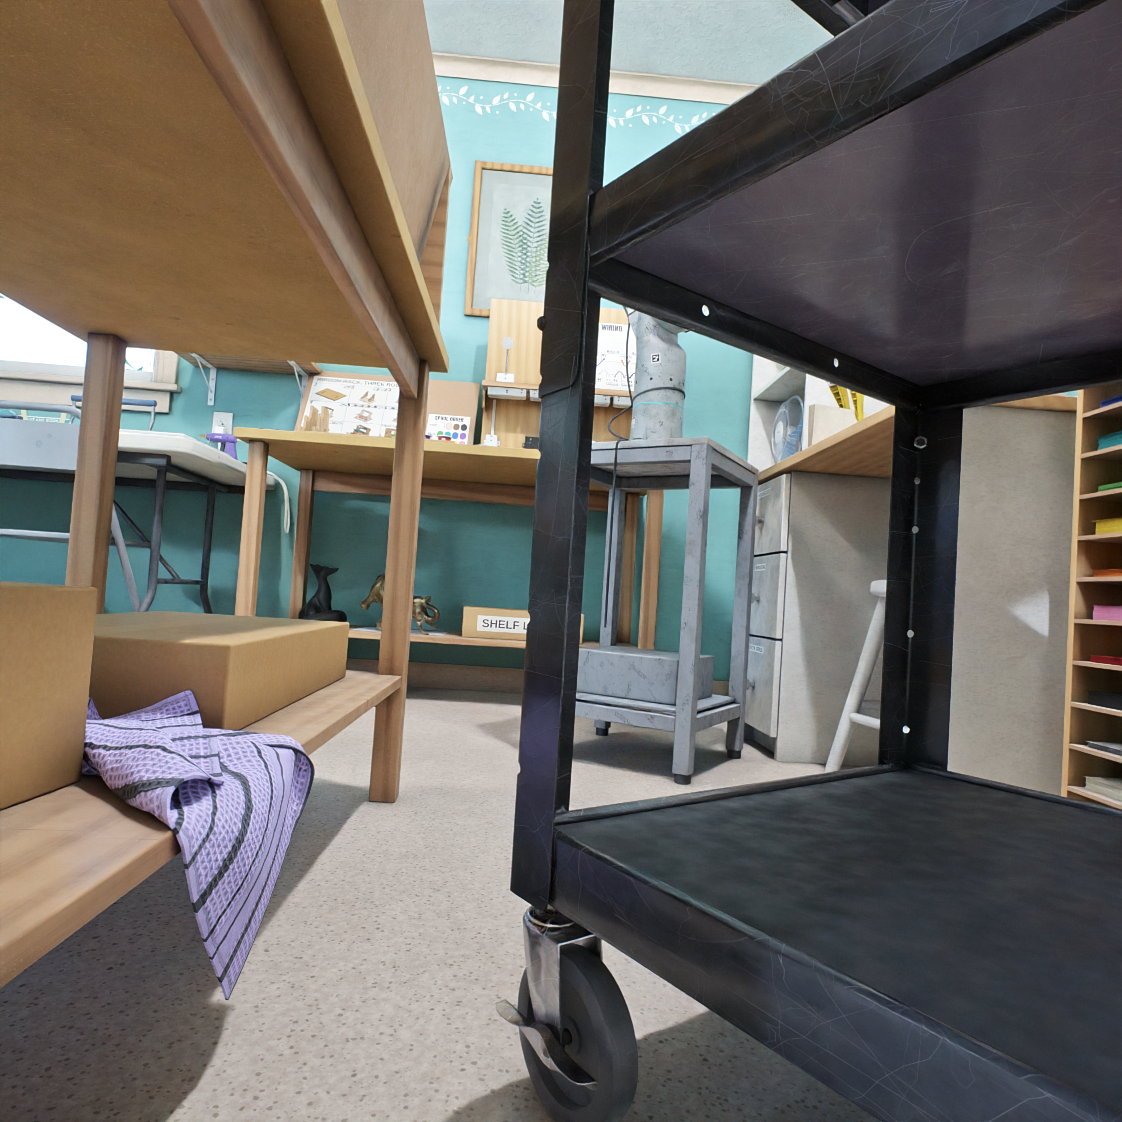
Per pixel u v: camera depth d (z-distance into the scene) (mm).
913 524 917
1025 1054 312
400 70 950
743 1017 392
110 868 383
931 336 756
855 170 481
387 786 1274
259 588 2769
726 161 444
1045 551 1196
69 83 617
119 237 899
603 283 607
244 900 540
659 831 584
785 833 599
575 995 533
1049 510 1199
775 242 582
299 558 2677
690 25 2602
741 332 727
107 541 1298
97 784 529
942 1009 343
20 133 694
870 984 362
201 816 477
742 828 605
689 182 469
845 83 380
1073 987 372
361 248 837
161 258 952
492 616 2448
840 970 375
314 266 945
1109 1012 350
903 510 904
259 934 776
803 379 2559
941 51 340
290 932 785
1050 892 504
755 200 524
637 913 462
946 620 878
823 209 530
